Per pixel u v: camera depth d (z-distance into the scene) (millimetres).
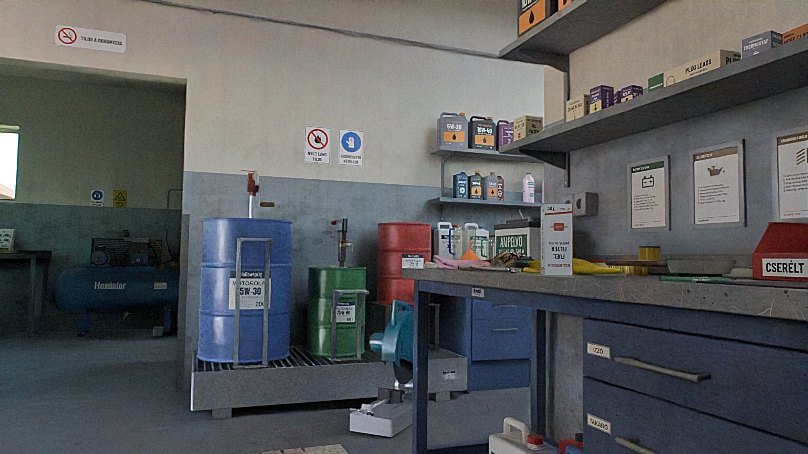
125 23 3807
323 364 3518
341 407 3437
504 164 4785
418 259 3977
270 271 3500
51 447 2655
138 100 7067
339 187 4270
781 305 767
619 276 1244
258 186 3495
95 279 6305
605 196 2061
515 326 3993
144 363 4742
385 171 4406
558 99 2352
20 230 6556
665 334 1008
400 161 4454
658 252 1670
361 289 3791
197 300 3878
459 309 4053
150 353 5228
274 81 4138
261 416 3219
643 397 1052
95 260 6364
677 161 1756
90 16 3734
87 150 6840
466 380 3680
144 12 3852
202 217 3916
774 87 1388
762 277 1178
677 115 1665
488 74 4774
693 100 1509
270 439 2816
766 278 1169
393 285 3951
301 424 3076
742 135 1549
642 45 1913
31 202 6608
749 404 852
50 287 6632
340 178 4276
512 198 4795
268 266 3354
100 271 6408
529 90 4910
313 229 4184
